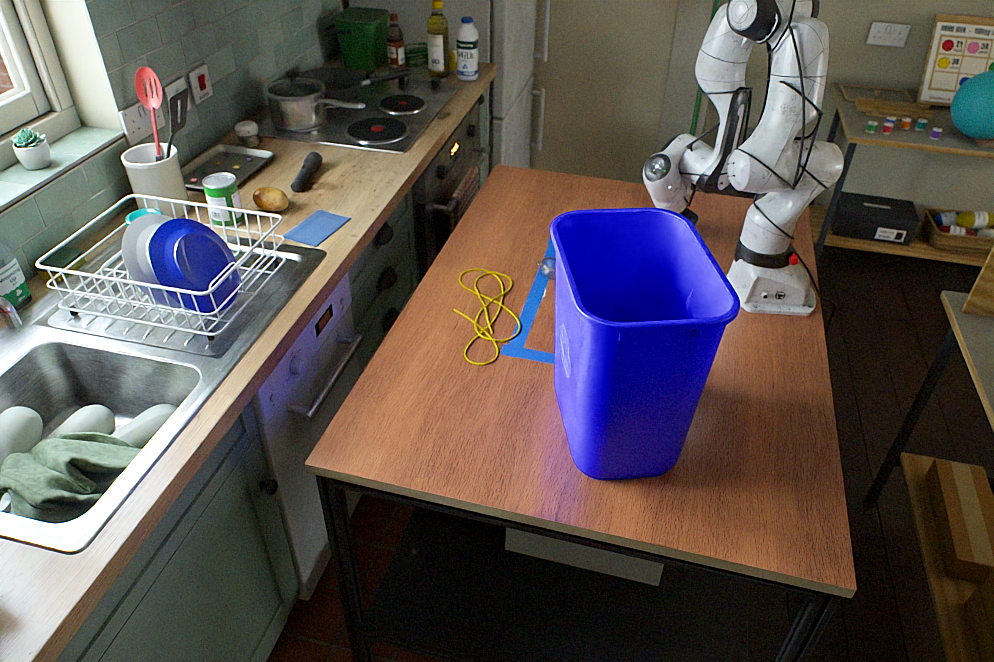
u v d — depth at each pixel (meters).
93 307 1.520
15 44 1.610
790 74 1.502
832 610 1.230
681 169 1.821
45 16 1.650
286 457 1.616
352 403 1.485
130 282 1.374
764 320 1.735
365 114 2.341
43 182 1.576
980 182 3.246
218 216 1.756
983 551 1.826
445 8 2.729
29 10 1.607
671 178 1.785
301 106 2.174
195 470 1.219
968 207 3.323
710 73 1.668
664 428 1.251
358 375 1.967
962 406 2.670
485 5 2.688
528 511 1.280
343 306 1.780
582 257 1.398
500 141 2.994
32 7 1.613
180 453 1.204
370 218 1.828
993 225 3.230
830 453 1.403
